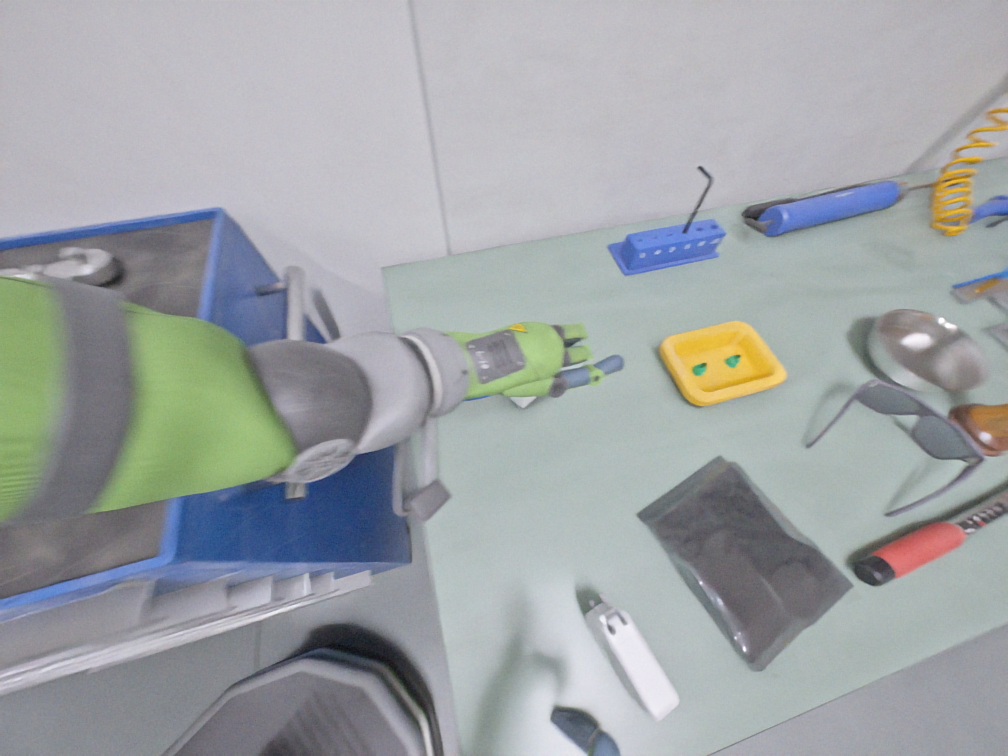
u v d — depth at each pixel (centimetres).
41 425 8.9
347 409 17.4
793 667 36.5
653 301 60.2
